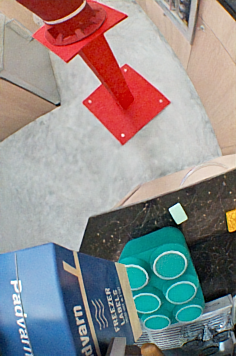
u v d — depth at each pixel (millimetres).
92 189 1360
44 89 1099
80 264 83
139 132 1261
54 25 366
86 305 68
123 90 1000
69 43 425
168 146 1222
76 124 1366
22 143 1495
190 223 360
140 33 1203
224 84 667
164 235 318
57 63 1384
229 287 338
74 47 430
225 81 643
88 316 64
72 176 1393
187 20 621
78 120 1360
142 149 1264
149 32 1185
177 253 259
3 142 1548
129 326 95
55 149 1415
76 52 431
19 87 917
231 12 300
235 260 335
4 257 73
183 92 1171
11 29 783
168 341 320
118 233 397
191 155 1188
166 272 264
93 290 80
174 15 695
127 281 135
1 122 1216
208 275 352
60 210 1433
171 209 356
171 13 704
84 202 1381
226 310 283
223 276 342
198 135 1168
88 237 414
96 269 95
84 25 395
